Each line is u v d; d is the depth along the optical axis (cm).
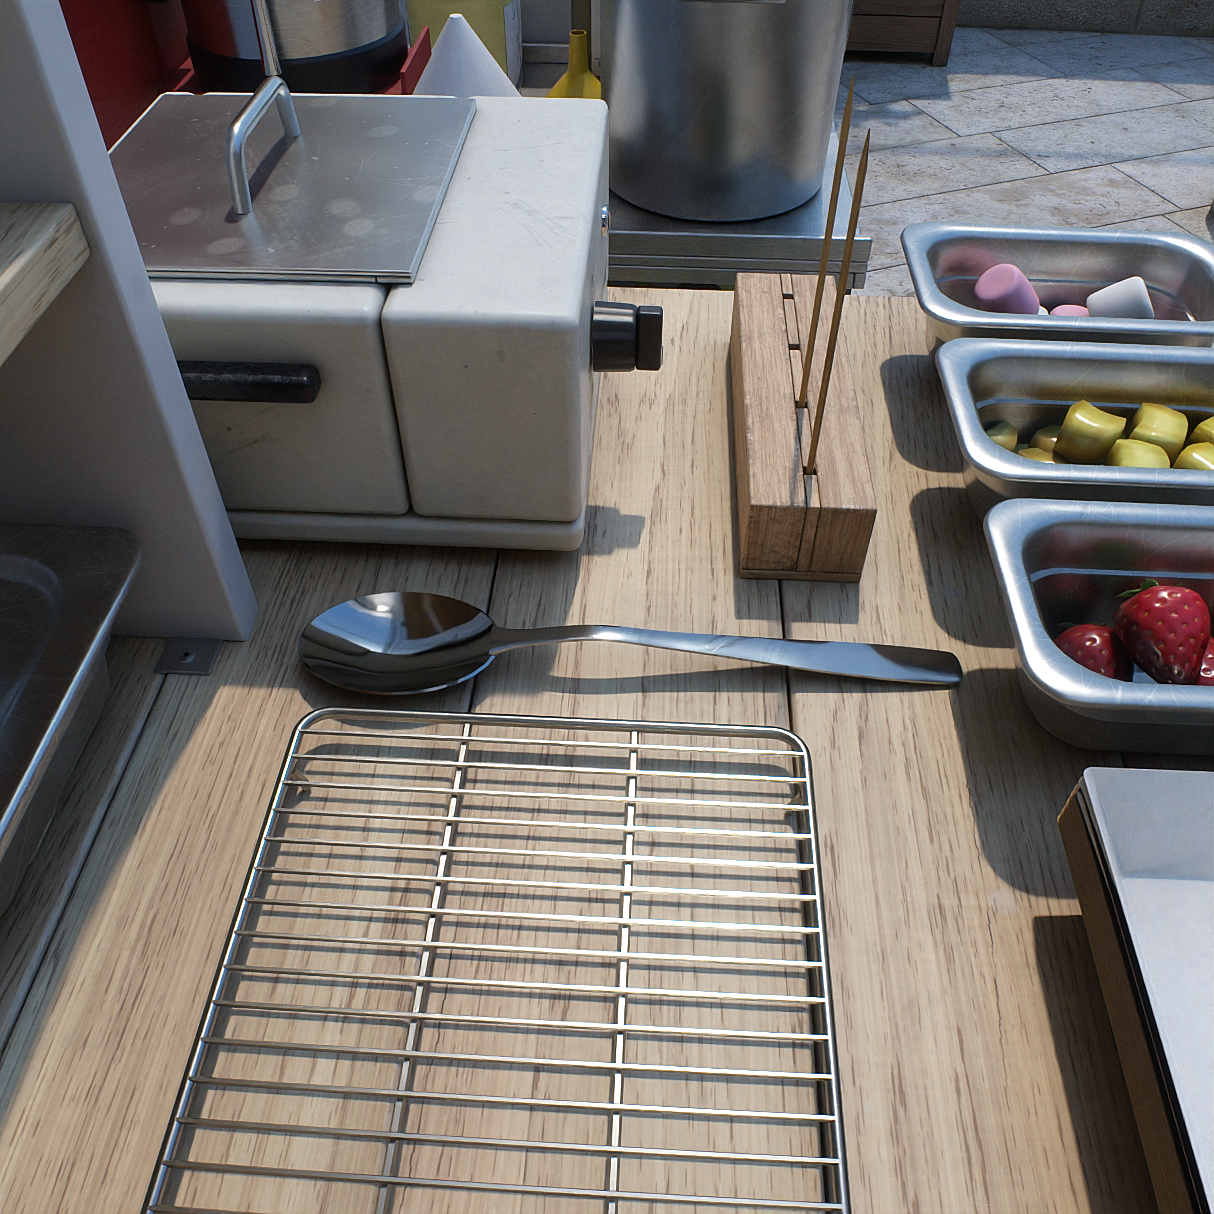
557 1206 30.7
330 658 44.3
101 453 38.7
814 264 105.8
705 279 107.7
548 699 43.9
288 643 46.0
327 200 45.1
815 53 101.3
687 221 111.3
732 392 58.4
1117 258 59.0
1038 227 59.0
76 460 39.0
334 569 49.2
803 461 47.6
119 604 38.7
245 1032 34.2
